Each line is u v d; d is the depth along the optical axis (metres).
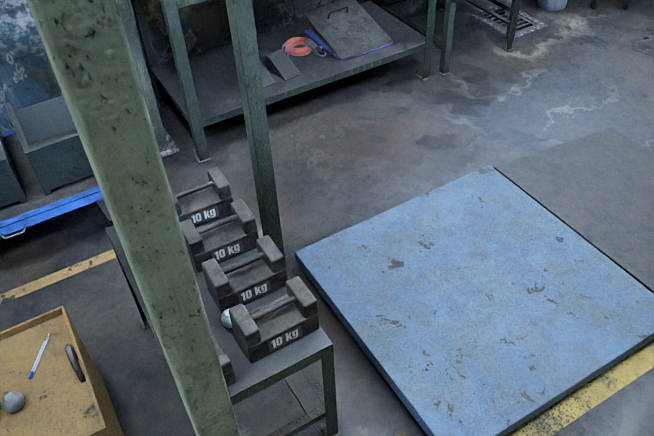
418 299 2.034
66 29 0.474
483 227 2.260
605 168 2.548
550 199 2.361
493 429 1.700
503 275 2.093
